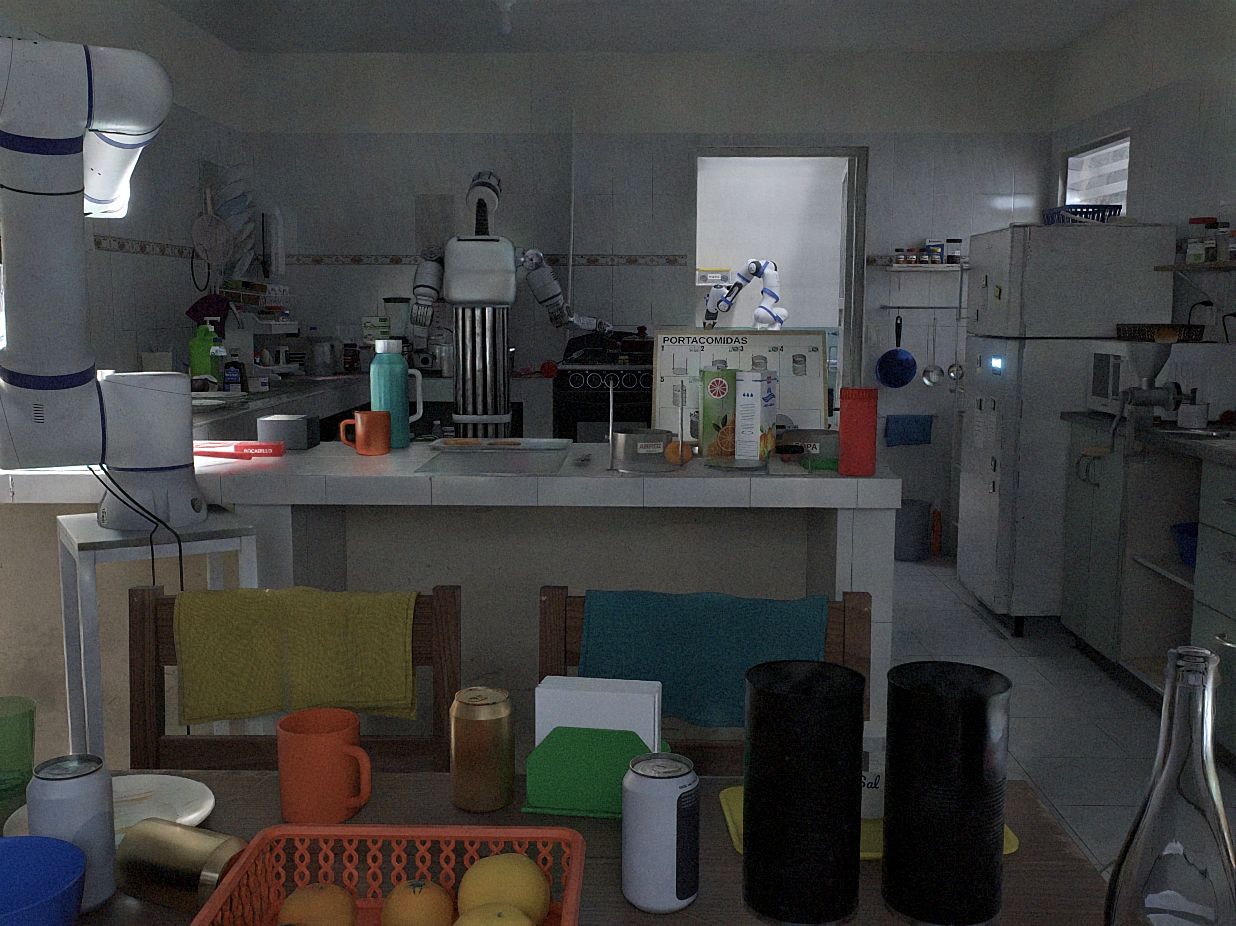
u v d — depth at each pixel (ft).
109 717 9.879
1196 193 14.451
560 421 18.748
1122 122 16.702
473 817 3.959
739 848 3.648
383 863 3.631
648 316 20.103
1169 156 15.200
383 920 3.088
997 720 3.189
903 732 3.244
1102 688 13.130
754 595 9.621
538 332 20.180
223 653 5.003
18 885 3.177
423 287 16.854
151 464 7.350
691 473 8.106
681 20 17.364
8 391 6.952
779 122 19.650
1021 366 14.673
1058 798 10.193
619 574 9.625
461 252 16.393
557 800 3.988
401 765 5.046
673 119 19.684
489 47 19.218
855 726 3.223
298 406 14.690
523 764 9.847
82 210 6.781
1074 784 10.493
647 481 7.932
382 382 9.391
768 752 3.223
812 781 3.187
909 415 19.995
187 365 16.630
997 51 19.426
